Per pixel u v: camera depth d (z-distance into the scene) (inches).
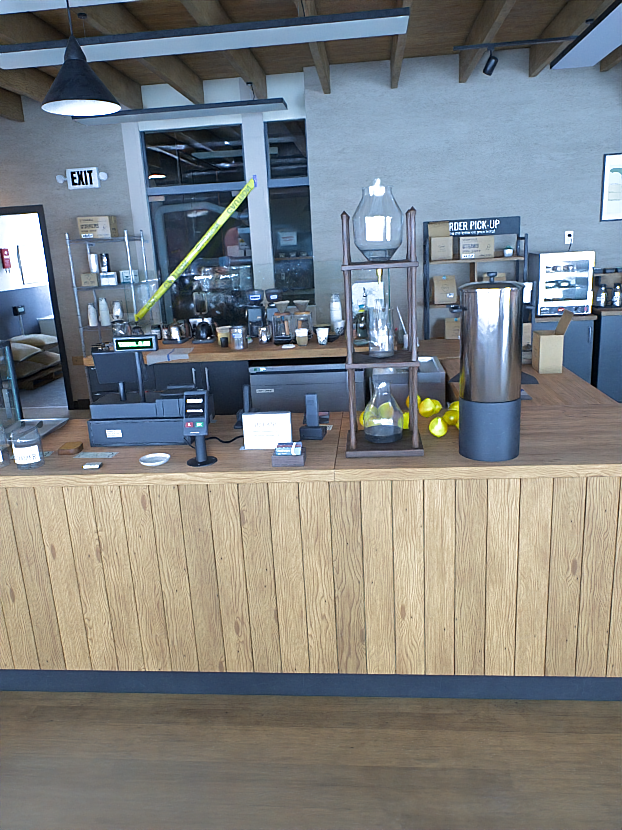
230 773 82.46
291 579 90.26
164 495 88.64
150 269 261.43
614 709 89.59
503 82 226.45
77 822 76.63
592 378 235.40
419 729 87.99
